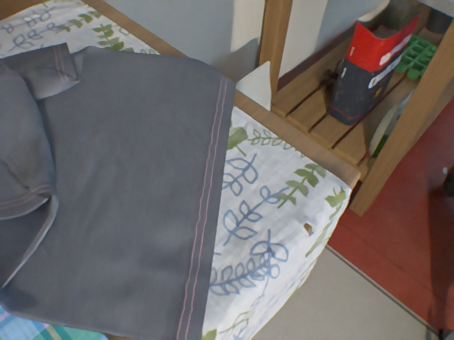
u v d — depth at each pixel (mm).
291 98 1397
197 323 305
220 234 357
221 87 471
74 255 335
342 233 1328
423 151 1567
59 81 447
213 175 393
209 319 310
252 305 335
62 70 459
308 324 1142
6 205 356
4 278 305
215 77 481
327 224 394
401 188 1452
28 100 422
